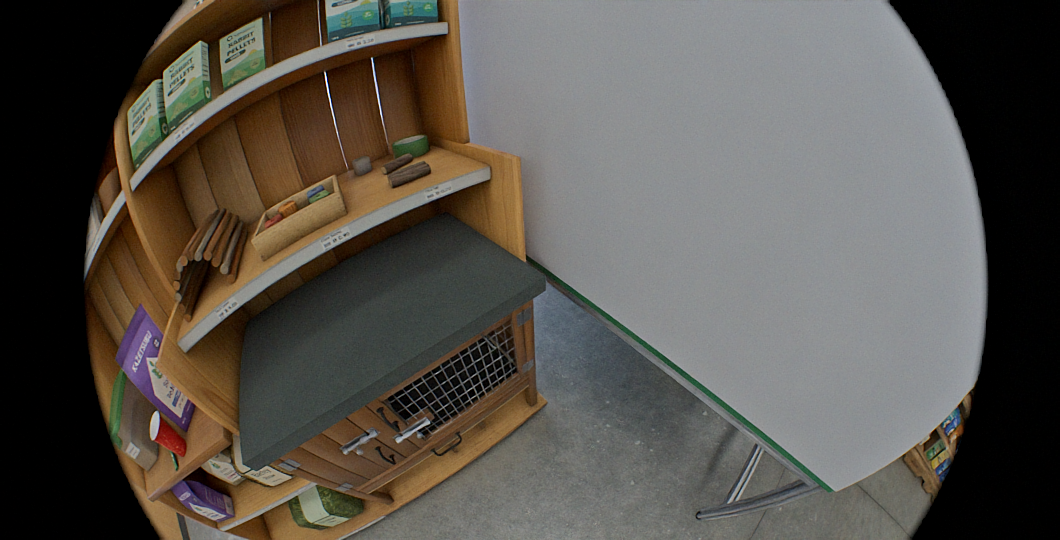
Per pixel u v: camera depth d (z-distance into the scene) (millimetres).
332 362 446
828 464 250
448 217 864
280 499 425
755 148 246
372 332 505
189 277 251
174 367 166
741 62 196
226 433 261
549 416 1169
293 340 487
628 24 269
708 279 395
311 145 542
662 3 212
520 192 560
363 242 819
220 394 290
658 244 446
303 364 438
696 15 194
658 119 333
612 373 1318
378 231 840
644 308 542
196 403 203
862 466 171
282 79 302
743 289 348
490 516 840
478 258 674
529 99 500
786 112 188
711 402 511
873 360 173
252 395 361
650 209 426
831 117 141
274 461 329
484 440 980
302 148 526
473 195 694
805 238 238
